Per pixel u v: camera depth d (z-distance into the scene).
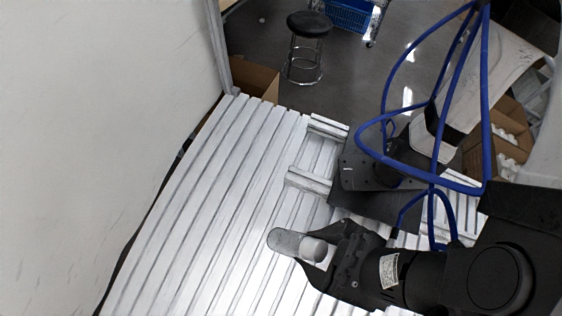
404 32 2.306
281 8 2.365
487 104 0.113
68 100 0.180
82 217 0.239
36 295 0.173
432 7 2.857
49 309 0.192
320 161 0.459
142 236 0.369
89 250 0.268
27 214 0.160
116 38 0.214
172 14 0.277
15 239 0.150
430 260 0.140
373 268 0.181
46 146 0.166
